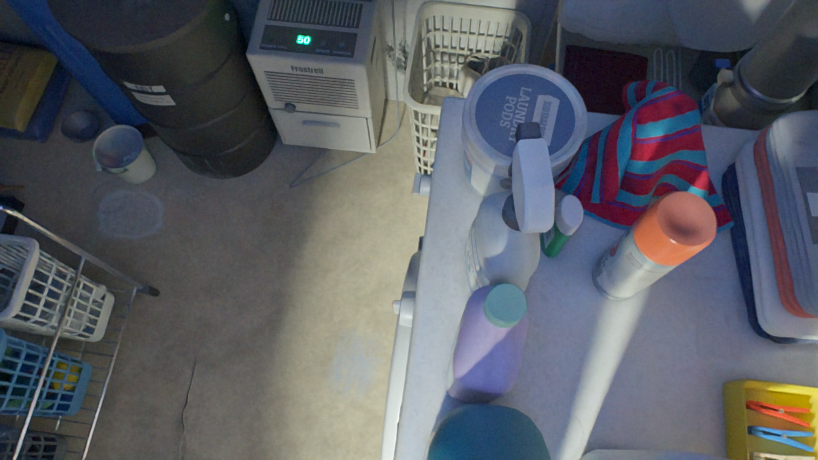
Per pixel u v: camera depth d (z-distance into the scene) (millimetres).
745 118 923
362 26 1802
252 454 1933
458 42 1973
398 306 787
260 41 1783
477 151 666
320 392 2003
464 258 743
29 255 1508
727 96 927
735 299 732
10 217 2179
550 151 661
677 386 695
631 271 639
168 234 2205
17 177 2289
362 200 2254
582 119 673
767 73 841
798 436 673
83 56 1866
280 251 2181
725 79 905
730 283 740
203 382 2014
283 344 2060
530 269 590
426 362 705
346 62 1757
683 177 719
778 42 803
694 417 683
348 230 2211
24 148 2334
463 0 1829
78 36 1489
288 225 2218
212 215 2232
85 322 1814
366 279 2143
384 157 2319
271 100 1994
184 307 2107
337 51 1762
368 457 1930
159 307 2107
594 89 1348
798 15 760
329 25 1800
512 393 693
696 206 559
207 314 2098
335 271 2154
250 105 1996
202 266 2161
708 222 553
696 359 706
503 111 679
